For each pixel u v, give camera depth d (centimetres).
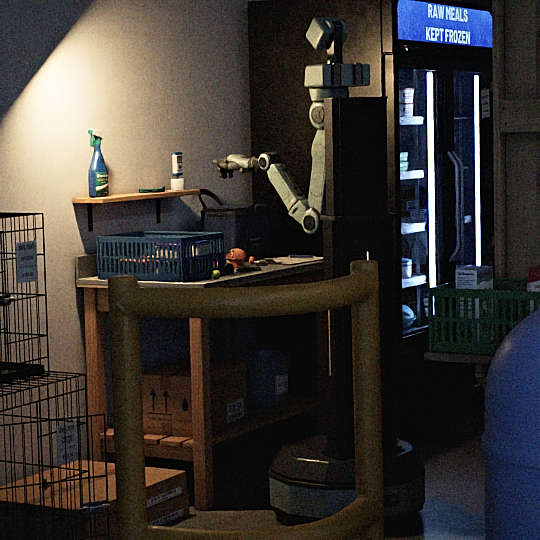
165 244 568.8
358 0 655.9
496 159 409.7
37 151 565.7
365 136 531.5
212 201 674.1
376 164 534.5
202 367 562.8
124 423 394.7
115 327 393.1
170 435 582.9
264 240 653.8
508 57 409.6
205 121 667.3
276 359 634.0
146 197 602.9
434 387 707.3
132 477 396.1
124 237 573.8
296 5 671.5
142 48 623.5
